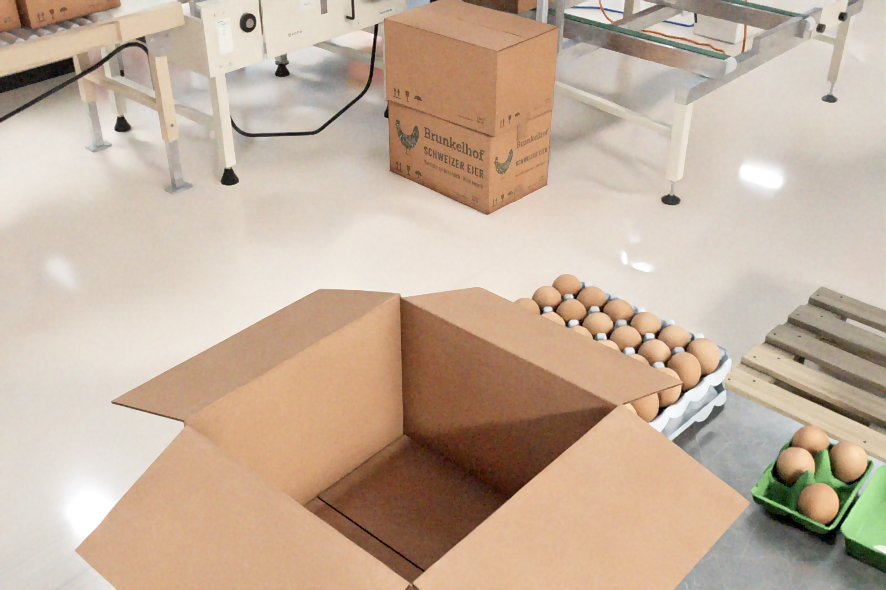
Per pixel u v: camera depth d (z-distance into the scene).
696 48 3.503
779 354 2.625
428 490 1.263
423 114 3.598
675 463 1.010
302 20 3.695
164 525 0.967
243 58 3.576
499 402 1.190
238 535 0.937
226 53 3.514
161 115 3.558
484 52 3.273
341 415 1.233
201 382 1.126
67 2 3.223
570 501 0.950
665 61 3.565
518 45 3.310
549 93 3.552
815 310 2.797
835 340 2.707
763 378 2.575
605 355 1.207
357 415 1.259
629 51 3.651
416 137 3.674
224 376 1.124
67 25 3.220
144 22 3.351
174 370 1.189
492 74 3.289
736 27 5.030
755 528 1.219
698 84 3.428
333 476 1.268
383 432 1.317
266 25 3.581
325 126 4.040
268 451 1.153
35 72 4.619
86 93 3.897
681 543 0.940
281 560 0.908
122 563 0.956
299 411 1.168
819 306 2.848
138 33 3.350
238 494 0.964
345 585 0.875
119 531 0.979
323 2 3.732
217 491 0.973
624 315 1.428
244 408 1.095
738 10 3.944
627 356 1.224
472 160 3.508
